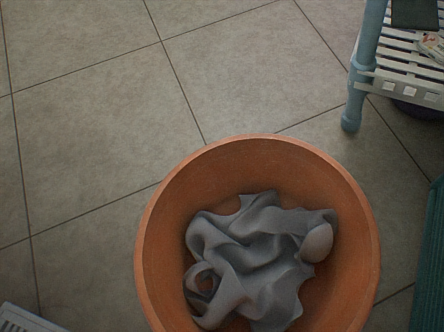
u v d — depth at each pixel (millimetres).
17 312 618
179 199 586
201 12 971
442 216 621
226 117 802
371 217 527
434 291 560
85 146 778
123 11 984
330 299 559
